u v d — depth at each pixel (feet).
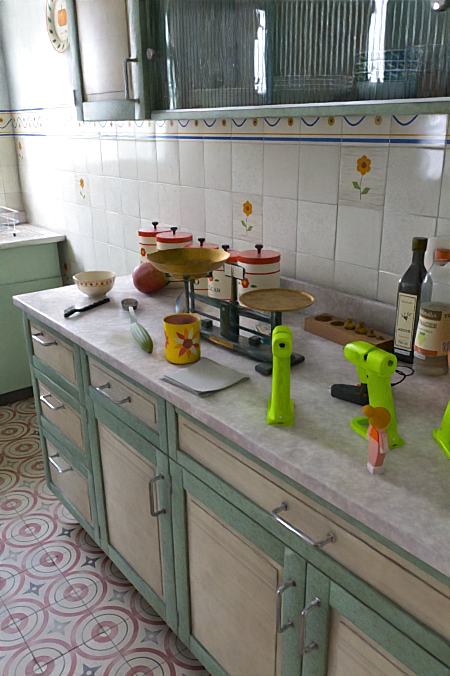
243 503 3.837
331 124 5.004
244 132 5.883
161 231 6.830
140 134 7.410
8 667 5.388
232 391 4.079
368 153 4.775
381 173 4.721
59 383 6.127
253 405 3.873
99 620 5.880
